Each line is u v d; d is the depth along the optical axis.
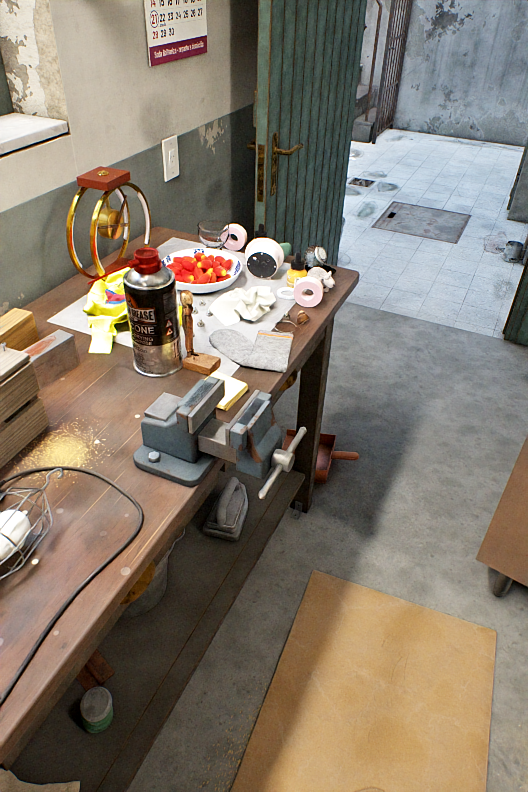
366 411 2.468
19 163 1.224
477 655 1.626
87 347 1.221
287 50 1.852
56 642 0.712
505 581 1.719
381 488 2.122
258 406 0.877
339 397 2.539
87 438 1.001
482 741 1.450
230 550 1.648
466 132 5.966
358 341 2.900
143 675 1.363
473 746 1.441
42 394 1.093
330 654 1.616
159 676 1.362
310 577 1.811
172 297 1.063
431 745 1.440
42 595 0.762
